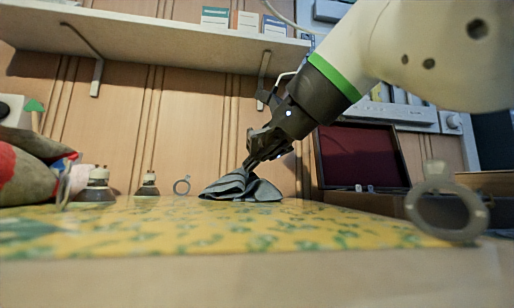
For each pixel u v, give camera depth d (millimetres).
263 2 202
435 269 79
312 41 598
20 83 469
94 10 379
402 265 82
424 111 603
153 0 567
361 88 253
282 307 52
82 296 55
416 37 142
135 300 53
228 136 529
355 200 313
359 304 54
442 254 97
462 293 61
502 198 266
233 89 555
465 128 646
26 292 56
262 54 475
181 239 106
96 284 61
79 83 490
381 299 57
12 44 462
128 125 490
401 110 590
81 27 405
